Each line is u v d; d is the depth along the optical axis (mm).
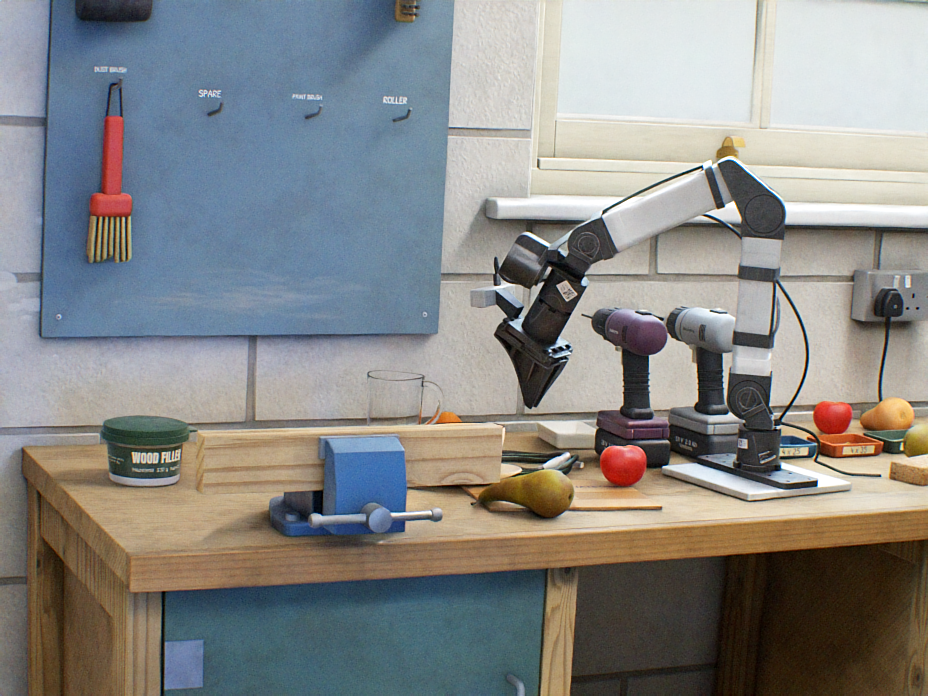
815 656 3107
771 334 2714
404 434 2333
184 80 2784
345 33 2873
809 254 3282
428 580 2406
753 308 2727
